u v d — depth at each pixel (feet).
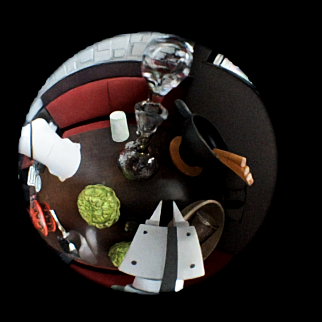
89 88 0.890
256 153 0.339
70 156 0.581
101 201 0.442
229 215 0.771
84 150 0.817
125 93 1.438
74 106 1.091
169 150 1.064
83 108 1.331
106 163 0.834
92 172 0.755
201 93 1.118
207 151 0.506
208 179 1.071
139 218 0.692
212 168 0.592
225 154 0.287
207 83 0.779
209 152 0.495
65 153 0.496
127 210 0.701
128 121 2.352
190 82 1.216
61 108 0.828
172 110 2.287
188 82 1.218
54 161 0.359
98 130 0.970
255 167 0.373
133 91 1.434
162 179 0.908
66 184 0.594
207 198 0.937
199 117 0.751
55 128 1.278
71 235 0.267
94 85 0.889
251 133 0.372
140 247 0.171
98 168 0.790
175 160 0.986
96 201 0.419
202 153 0.554
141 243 0.191
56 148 0.355
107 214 0.419
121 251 0.336
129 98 1.624
